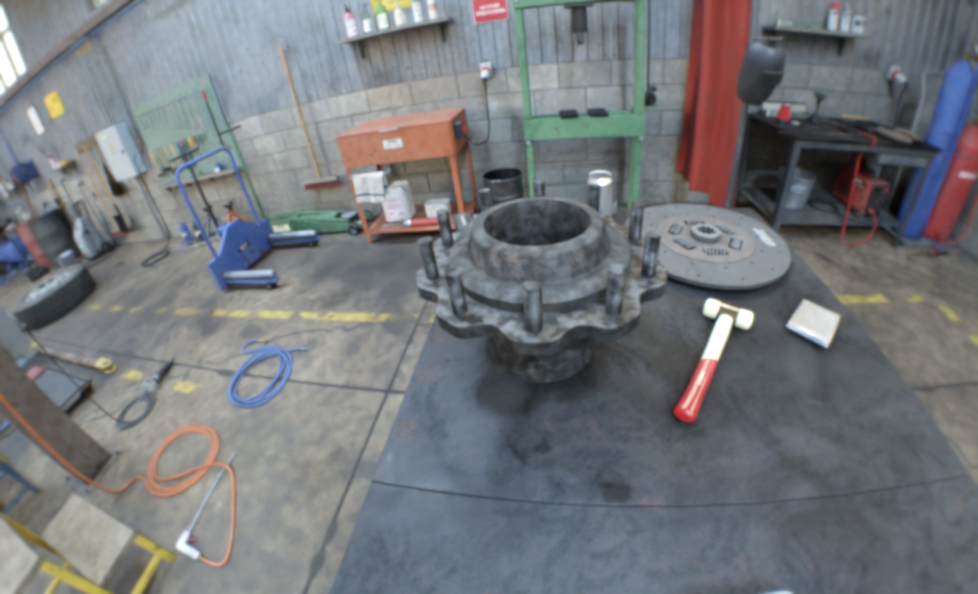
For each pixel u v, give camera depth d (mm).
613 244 528
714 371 555
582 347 576
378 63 2736
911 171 2226
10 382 1065
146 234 4427
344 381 1821
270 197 3694
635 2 1877
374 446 1483
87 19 2684
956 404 1017
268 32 2682
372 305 2345
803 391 482
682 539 363
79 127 3532
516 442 517
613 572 351
